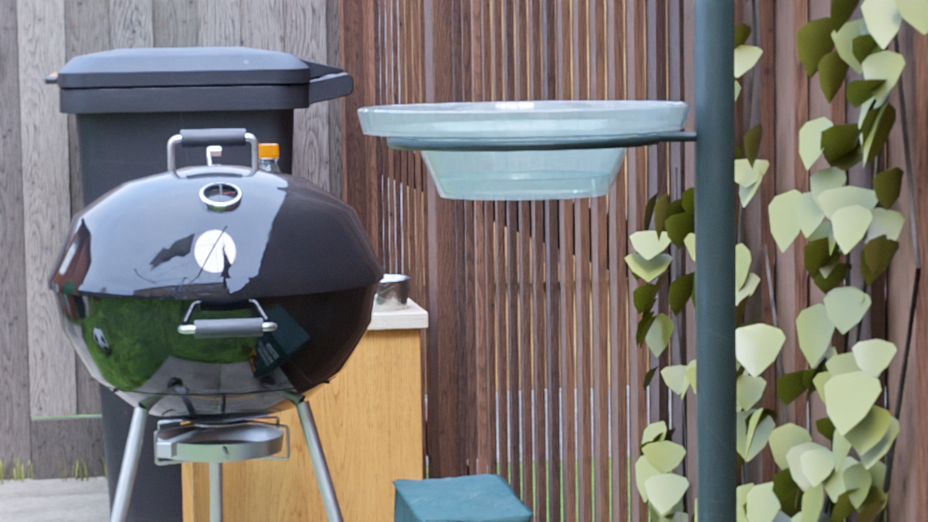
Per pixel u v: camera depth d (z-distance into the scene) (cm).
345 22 557.5
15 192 574.3
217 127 432.7
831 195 178.2
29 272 575.9
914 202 170.8
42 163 573.5
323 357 324.3
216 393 320.2
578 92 290.6
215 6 576.6
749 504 198.6
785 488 192.4
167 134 431.5
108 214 321.6
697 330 125.9
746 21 219.3
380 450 382.7
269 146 383.3
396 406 382.5
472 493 306.5
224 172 328.1
